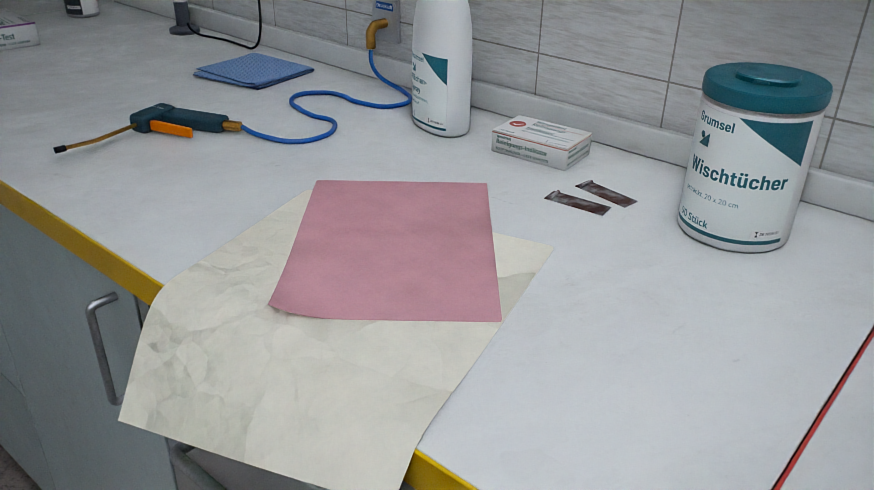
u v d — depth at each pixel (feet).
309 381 1.960
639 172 3.161
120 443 3.470
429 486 1.761
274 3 4.666
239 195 2.911
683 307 2.284
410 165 3.190
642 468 1.713
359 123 3.619
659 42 3.133
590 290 2.359
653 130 3.238
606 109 3.411
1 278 3.745
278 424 1.919
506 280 2.399
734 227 2.529
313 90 3.971
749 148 2.393
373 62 4.091
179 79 4.169
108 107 3.752
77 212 2.765
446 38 3.237
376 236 2.634
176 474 3.122
